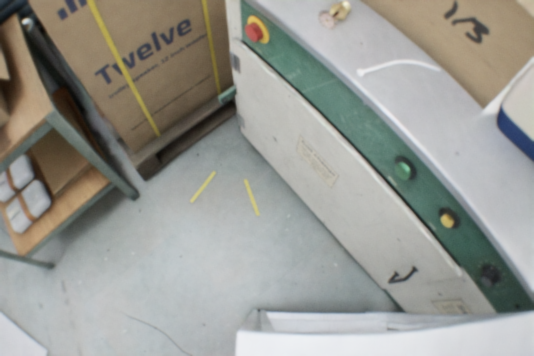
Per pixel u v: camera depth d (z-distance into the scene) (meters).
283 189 1.211
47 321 1.016
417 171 0.492
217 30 0.906
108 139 1.275
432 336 0.316
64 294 1.058
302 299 1.080
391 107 0.454
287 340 0.319
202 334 1.034
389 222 0.650
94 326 1.024
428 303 0.748
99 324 1.028
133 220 1.164
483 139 0.441
